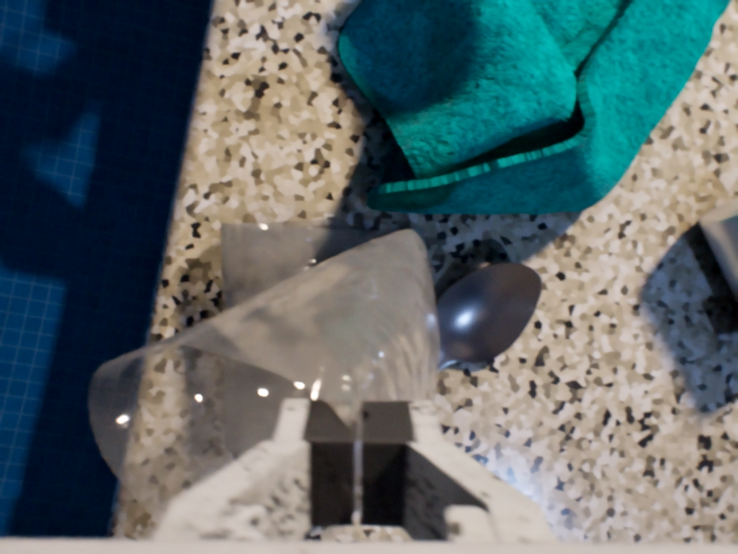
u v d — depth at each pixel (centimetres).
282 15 24.1
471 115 20.1
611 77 22.5
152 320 24.4
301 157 24.4
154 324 24.3
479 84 20.3
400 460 8.7
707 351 25.9
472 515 6.7
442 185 20.1
